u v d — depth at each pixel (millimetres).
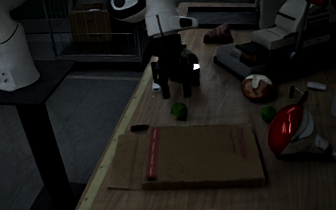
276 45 1031
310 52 1114
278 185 721
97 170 796
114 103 2713
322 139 754
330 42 1148
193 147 803
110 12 892
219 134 836
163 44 880
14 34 1216
